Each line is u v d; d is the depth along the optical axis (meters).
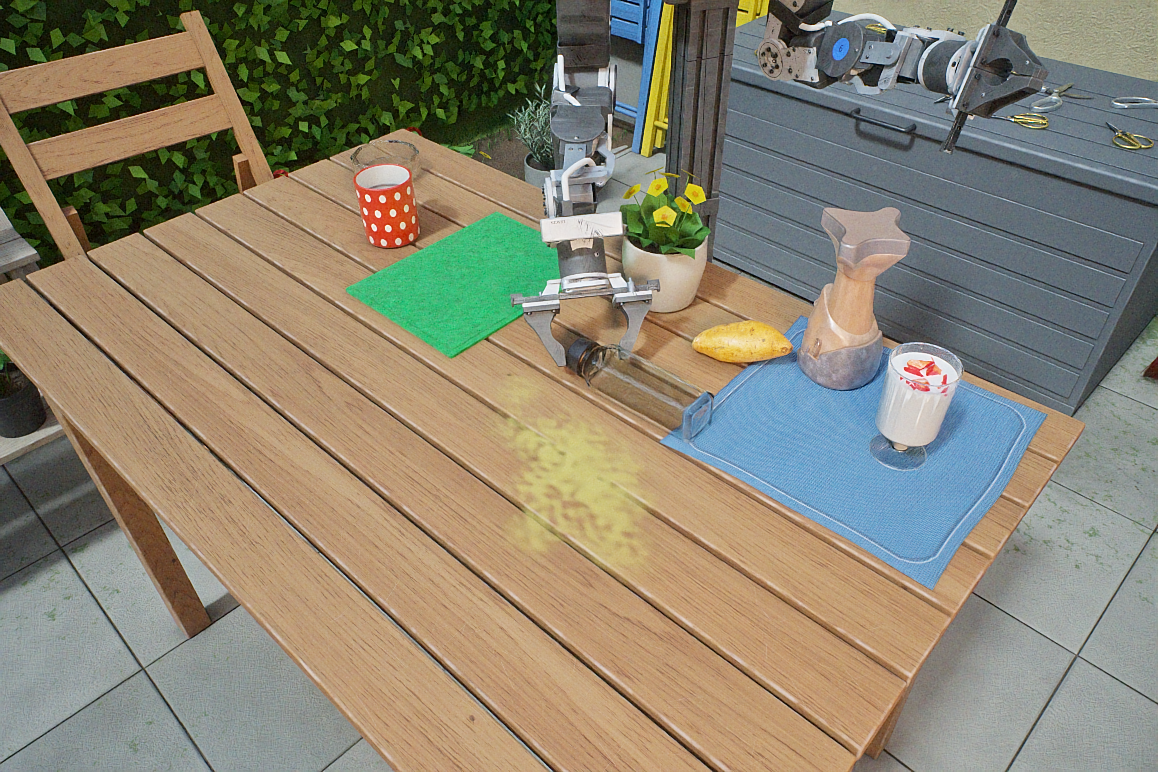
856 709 0.674
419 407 0.958
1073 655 1.531
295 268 1.188
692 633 0.739
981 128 1.820
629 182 2.959
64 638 1.593
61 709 1.485
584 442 0.909
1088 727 1.428
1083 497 1.814
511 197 1.338
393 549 0.804
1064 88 1.956
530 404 0.959
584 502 0.844
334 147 2.835
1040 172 1.758
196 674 1.530
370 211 1.185
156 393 0.986
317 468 0.888
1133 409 2.022
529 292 1.125
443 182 1.381
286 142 2.744
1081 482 1.847
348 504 0.848
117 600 1.656
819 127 2.072
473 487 0.863
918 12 2.367
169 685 1.515
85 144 1.628
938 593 0.756
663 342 1.043
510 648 0.720
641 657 0.711
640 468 0.879
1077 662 1.519
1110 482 1.846
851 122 2.005
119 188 2.419
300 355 1.036
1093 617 1.590
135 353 1.044
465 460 0.893
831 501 0.838
